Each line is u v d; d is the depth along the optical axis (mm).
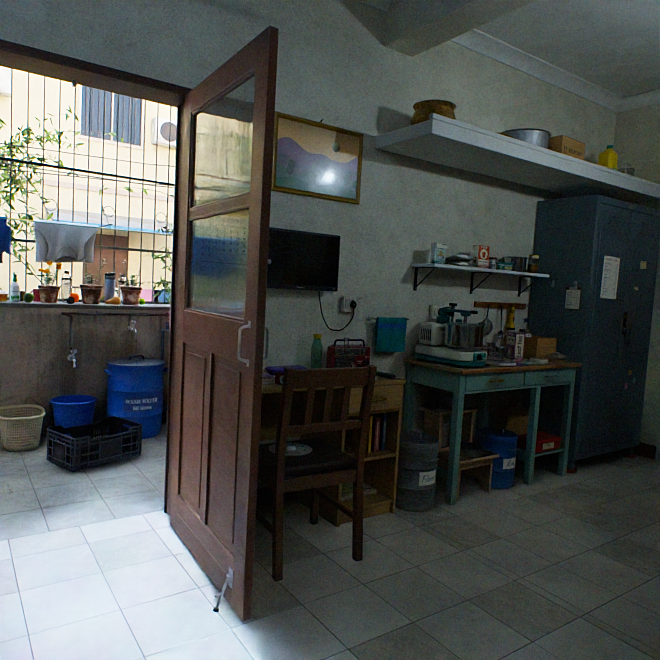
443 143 3020
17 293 3984
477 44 3571
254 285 1893
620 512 3220
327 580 2296
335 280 3040
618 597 2289
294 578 2298
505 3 2641
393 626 2007
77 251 4335
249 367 1924
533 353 3799
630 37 3468
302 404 3070
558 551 2677
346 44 3035
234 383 2053
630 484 3729
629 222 3982
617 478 3840
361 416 2441
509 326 3995
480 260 3591
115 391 4074
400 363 3490
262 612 2048
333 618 2035
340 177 3087
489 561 2539
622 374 4126
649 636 2032
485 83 3685
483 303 3861
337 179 3077
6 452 3673
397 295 3421
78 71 2324
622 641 1993
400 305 3443
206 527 2277
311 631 1952
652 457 4367
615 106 4547
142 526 2698
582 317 3812
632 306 4120
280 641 1888
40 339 4065
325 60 2969
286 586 2234
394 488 3012
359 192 3162
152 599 2092
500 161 3352
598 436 4021
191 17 2543
